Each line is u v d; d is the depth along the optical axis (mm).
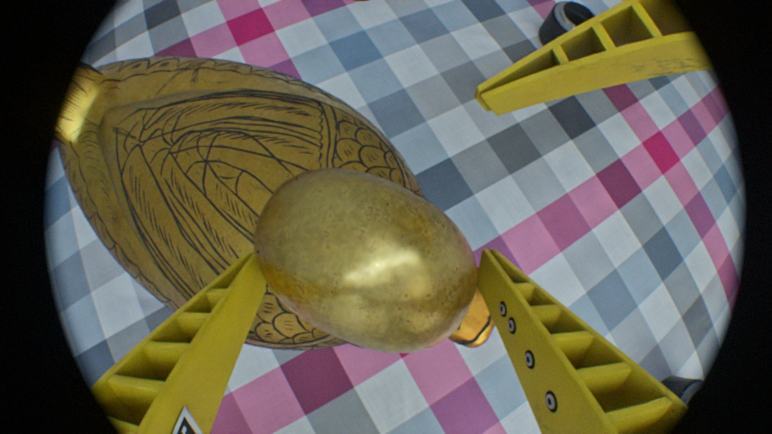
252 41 326
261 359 245
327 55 329
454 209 295
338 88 319
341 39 336
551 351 58
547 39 352
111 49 310
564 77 67
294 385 243
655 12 58
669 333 282
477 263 284
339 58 329
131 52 311
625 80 69
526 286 78
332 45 333
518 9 377
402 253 67
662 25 62
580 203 310
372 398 246
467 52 347
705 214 325
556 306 70
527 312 68
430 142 312
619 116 347
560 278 287
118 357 231
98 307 240
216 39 323
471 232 291
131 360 51
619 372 52
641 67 62
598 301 284
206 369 58
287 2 345
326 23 341
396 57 336
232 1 340
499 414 250
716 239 318
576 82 70
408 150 307
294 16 340
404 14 355
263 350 247
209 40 322
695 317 289
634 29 61
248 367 243
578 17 346
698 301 295
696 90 382
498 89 73
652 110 357
